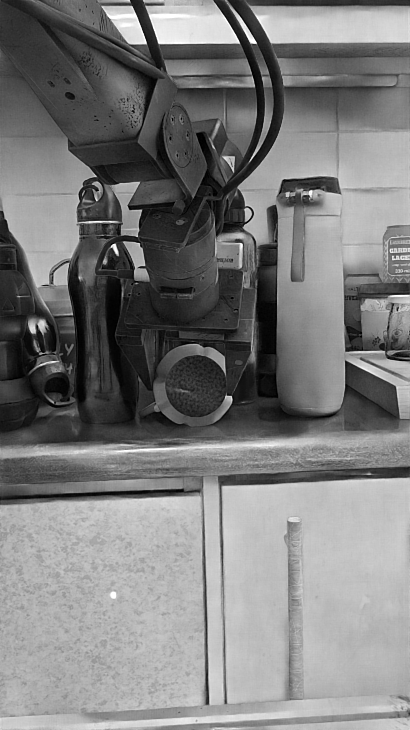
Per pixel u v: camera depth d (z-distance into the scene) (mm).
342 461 653
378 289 1066
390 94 1228
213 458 644
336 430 667
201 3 904
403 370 831
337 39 904
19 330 703
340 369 724
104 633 678
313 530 679
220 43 896
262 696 697
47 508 660
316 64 1113
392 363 898
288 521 640
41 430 703
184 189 510
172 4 901
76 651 679
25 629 673
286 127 1224
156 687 688
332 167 1236
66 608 673
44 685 681
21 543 663
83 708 686
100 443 645
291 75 1118
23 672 678
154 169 489
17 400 696
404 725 208
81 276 700
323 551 682
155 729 213
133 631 680
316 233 698
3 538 661
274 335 864
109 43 403
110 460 638
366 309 1089
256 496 672
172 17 888
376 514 681
